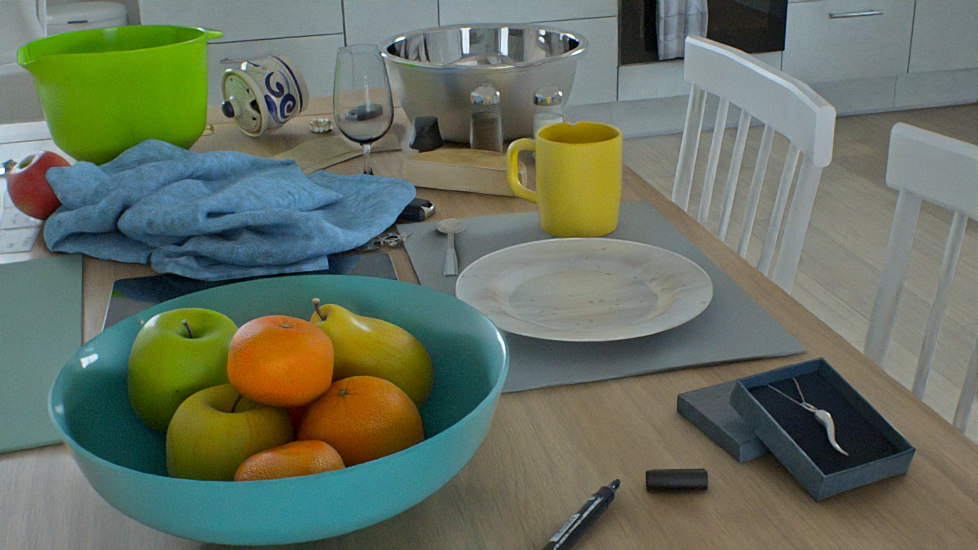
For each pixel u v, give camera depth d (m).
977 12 4.175
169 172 1.124
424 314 0.801
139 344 0.719
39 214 1.184
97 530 0.696
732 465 0.743
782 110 1.364
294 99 1.453
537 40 1.541
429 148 1.328
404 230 1.141
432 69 1.344
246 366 0.668
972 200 1.093
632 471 0.739
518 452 0.764
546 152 1.080
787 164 1.357
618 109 4.031
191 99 1.322
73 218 1.094
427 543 0.675
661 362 0.868
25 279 1.051
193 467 0.664
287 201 1.124
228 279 1.026
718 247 1.087
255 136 1.463
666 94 3.985
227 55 3.565
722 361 0.869
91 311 0.991
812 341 0.902
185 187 1.096
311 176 1.304
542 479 0.734
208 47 3.542
